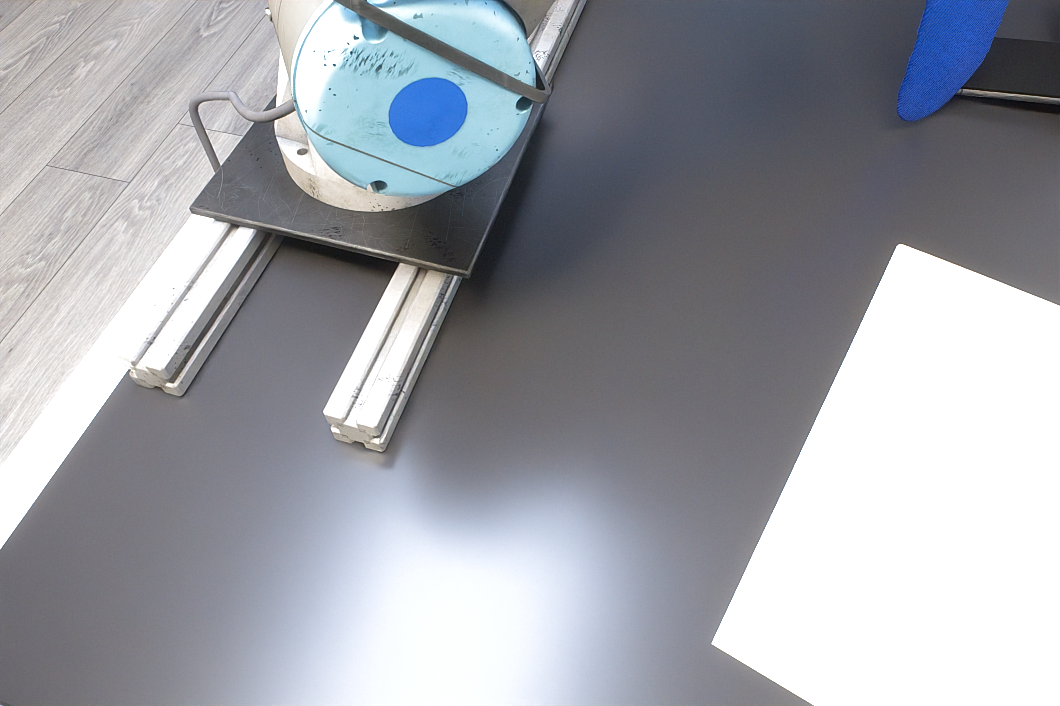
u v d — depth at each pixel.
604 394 0.431
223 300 0.452
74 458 0.407
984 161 0.542
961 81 0.541
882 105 0.577
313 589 0.368
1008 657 0.352
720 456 0.409
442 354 0.446
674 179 0.530
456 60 0.264
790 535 0.384
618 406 0.427
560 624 0.359
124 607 0.363
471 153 0.302
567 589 0.369
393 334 0.423
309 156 0.456
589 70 0.599
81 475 0.401
